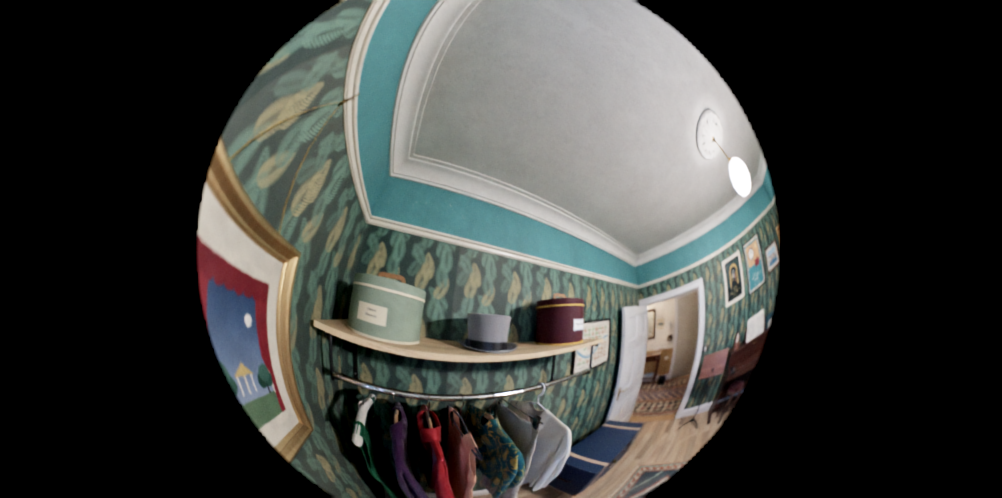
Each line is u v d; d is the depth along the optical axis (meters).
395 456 0.116
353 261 0.688
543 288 1.114
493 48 0.312
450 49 0.307
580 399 0.910
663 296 1.438
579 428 0.778
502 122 0.714
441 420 0.557
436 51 0.296
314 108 0.099
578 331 0.723
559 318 0.755
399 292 0.480
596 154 0.783
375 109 0.369
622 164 0.779
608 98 0.420
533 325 0.987
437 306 0.807
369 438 0.162
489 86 0.519
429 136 0.798
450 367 0.715
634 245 1.721
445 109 0.640
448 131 0.774
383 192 0.874
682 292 1.123
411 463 0.227
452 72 0.437
